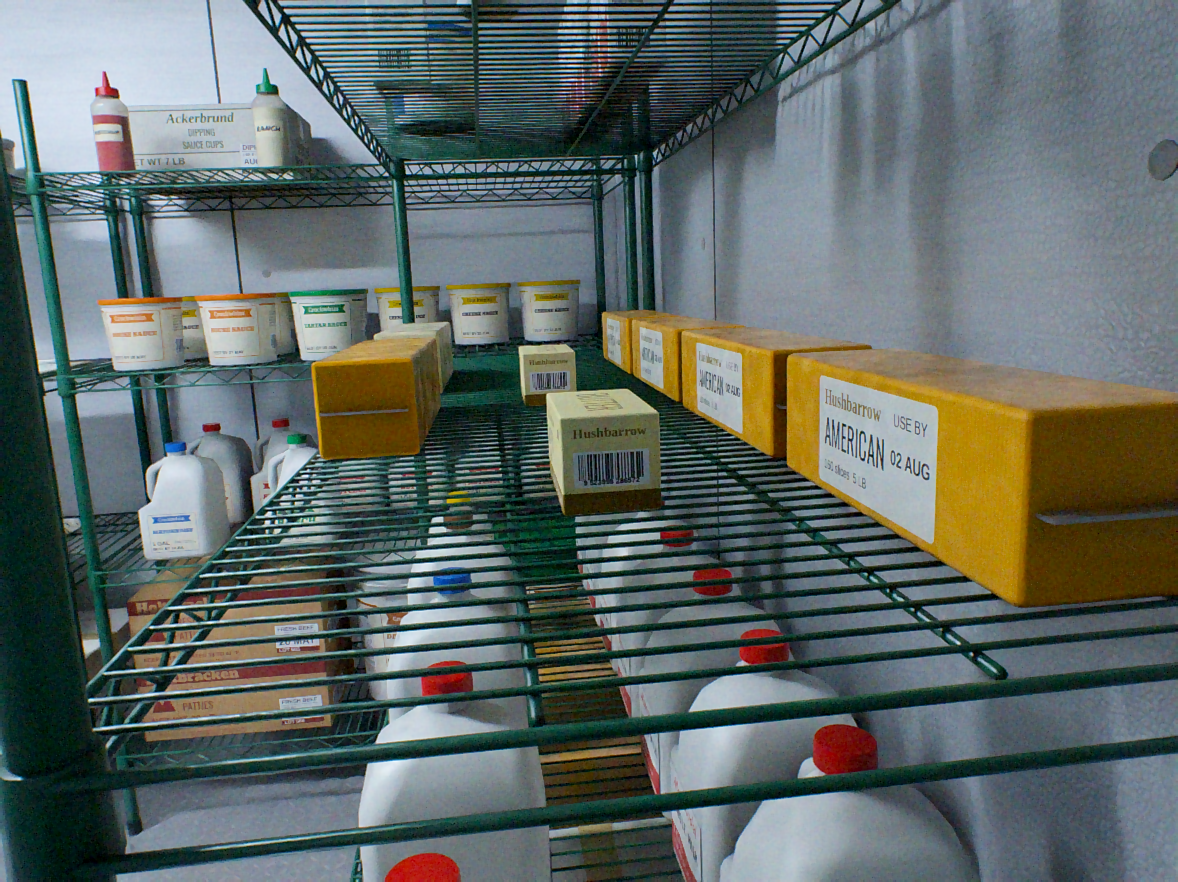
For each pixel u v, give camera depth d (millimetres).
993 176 628
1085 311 541
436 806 650
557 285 2105
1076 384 408
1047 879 617
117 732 297
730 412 775
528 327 2154
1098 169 522
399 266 1689
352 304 1832
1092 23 519
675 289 1679
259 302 1807
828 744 574
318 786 2070
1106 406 350
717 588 893
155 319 1779
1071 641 338
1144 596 367
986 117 632
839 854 532
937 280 714
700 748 712
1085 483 353
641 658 1027
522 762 672
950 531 409
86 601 2347
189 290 2237
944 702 299
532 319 2137
